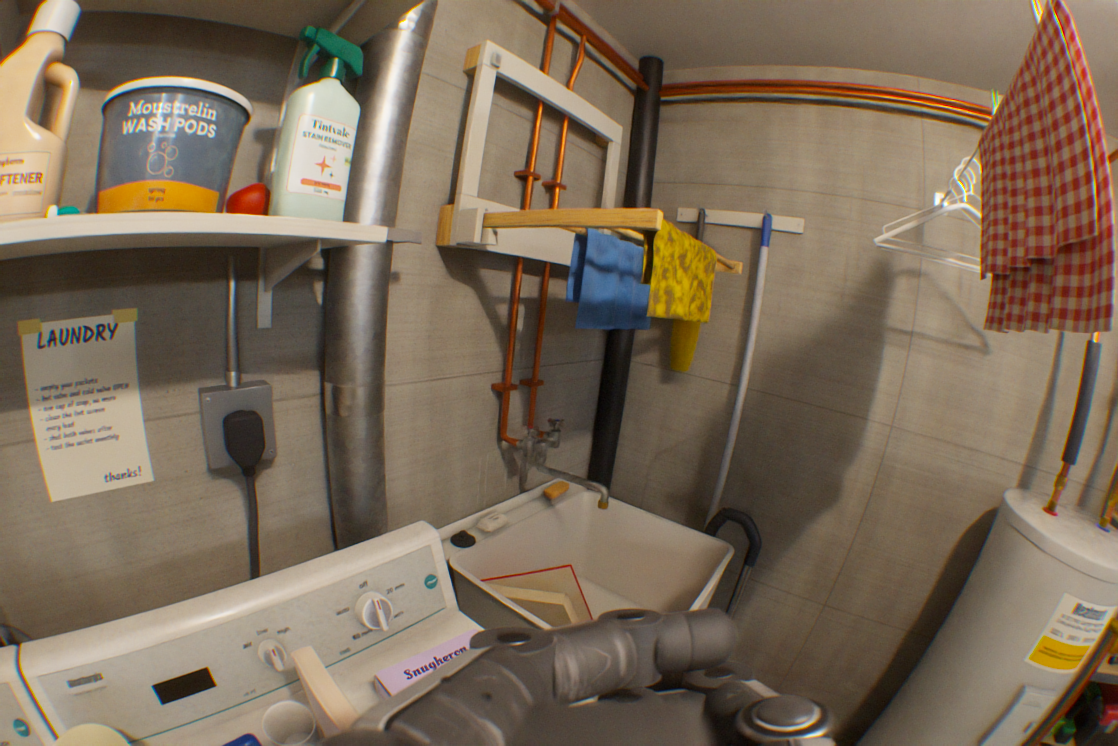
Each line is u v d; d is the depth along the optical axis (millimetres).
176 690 285
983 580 583
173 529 474
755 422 1215
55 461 300
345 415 623
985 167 403
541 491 1236
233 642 367
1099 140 109
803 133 983
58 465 304
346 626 497
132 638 266
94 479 357
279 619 424
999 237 373
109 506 379
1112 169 347
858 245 958
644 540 1208
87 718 170
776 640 1211
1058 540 396
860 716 1003
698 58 1061
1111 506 364
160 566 454
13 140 102
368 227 410
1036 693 332
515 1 724
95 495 359
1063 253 214
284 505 646
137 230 221
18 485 243
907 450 938
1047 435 649
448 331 873
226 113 270
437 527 972
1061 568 373
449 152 748
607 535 1282
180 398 468
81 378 329
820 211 1007
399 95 523
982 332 767
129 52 236
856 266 973
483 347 965
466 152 712
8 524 221
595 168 1128
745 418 1232
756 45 899
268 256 516
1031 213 255
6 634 166
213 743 283
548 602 806
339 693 280
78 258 292
